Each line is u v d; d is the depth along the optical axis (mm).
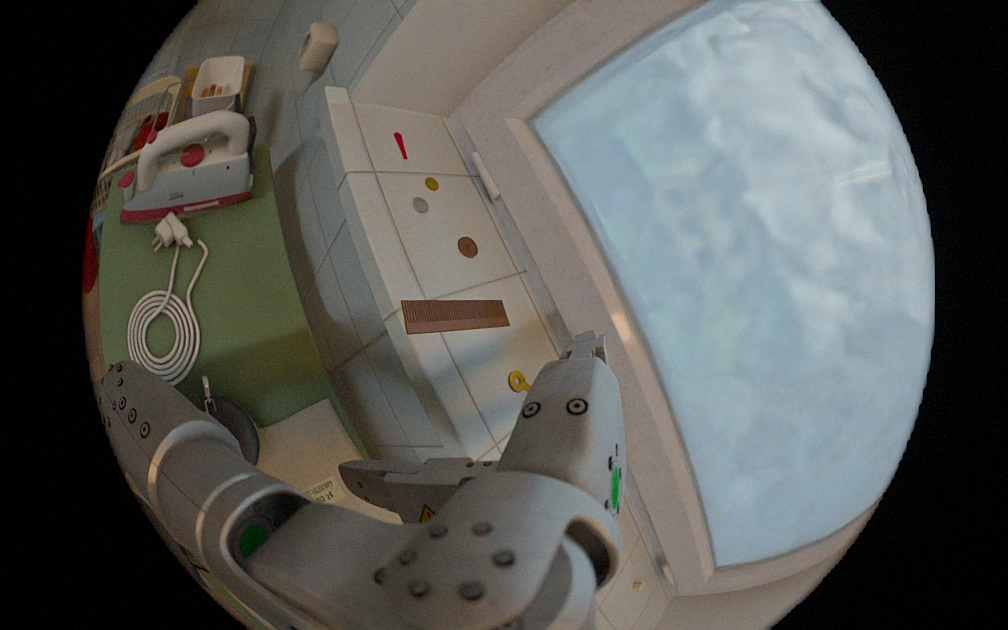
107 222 140
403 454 426
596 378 125
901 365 132
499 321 352
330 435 345
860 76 95
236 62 333
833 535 162
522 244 426
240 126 266
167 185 217
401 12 242
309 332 382
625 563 332
